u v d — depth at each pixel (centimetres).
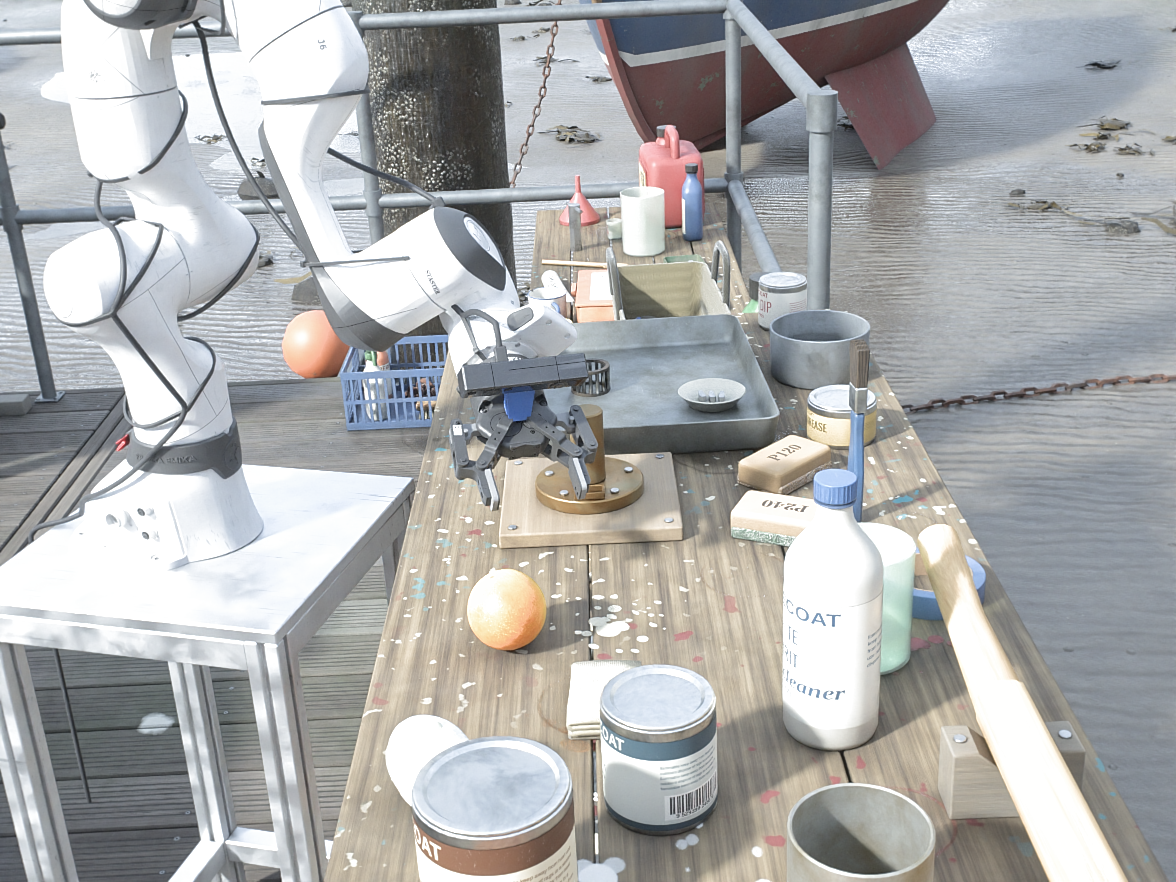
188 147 154.9
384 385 389.7
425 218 144.8
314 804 162.5
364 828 112.9
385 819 113.7
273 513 176.8
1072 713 122.7
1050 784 99.6
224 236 159.6
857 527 114.2
